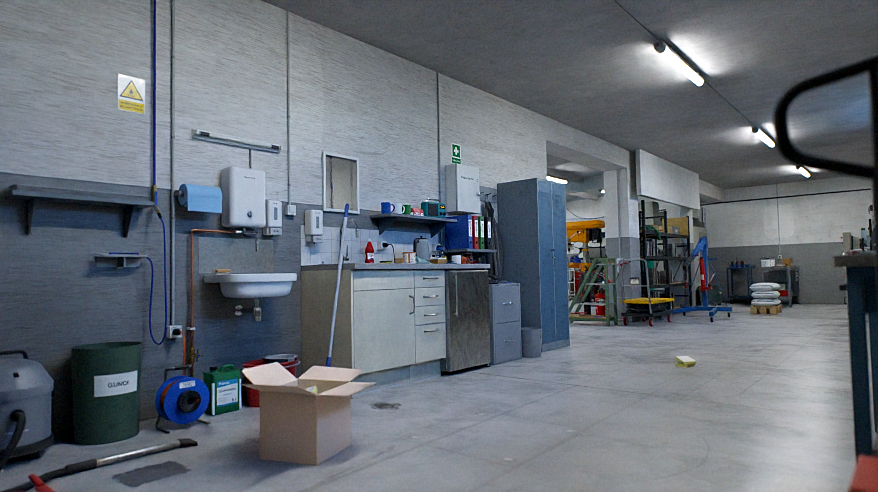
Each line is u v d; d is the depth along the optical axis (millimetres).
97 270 3049
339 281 3725
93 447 2697
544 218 5802
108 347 3037
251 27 3842
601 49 4887
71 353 2793
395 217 4541
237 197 3542
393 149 4855
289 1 3931
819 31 4603
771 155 9603
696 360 4944
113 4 3172
